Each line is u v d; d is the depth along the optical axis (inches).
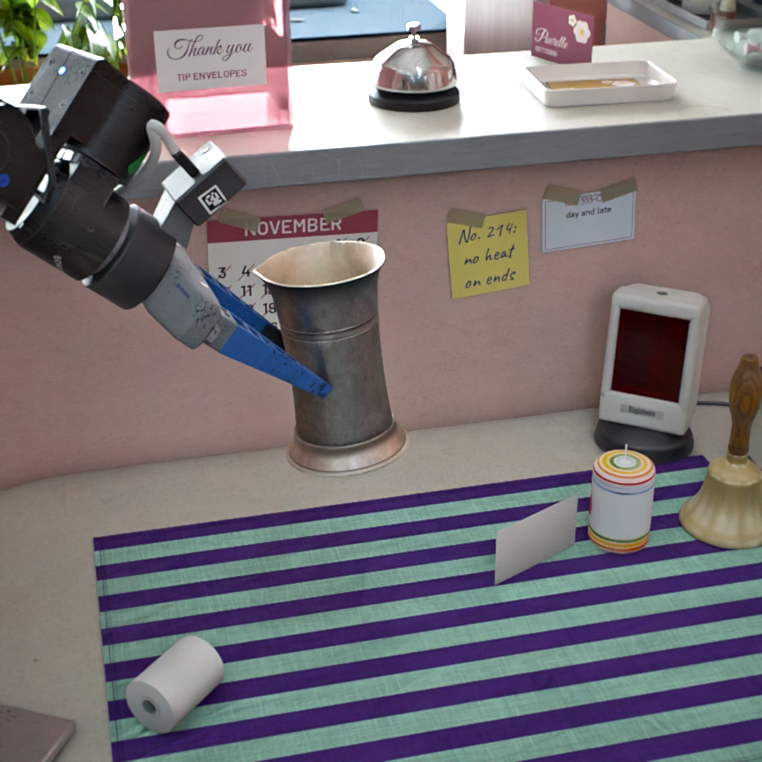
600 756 35.75
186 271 32.80
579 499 46.73
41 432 47.38
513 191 47.57
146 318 46.48
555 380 51.64
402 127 45.51
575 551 43.99
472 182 47.04
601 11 120.16
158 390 47.85
